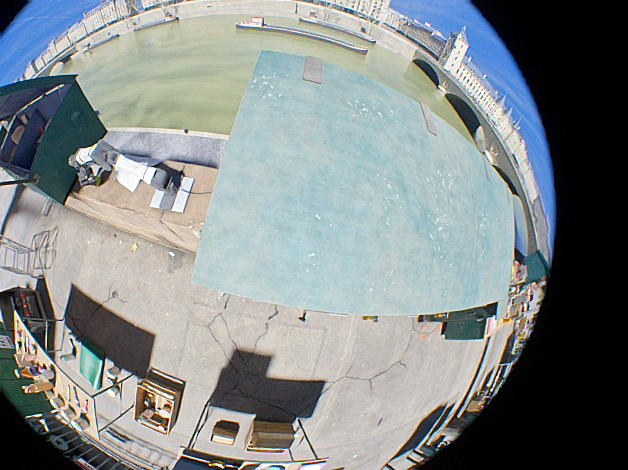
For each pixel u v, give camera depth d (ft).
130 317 4.612
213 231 1.420
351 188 1.426
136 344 4.269
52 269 4.891
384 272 1.299
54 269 4.906
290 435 2.568
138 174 2.435
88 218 5.873
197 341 4.489
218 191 1.468
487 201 1.291
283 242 1.384
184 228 2.833
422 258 1.286
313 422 3.212
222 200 1.455
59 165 2.545
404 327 4.407
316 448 2.527
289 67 1.672
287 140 1.515
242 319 4.800
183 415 3.313
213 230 1.421
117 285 4.984
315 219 1.401
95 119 3.168
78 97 2.403
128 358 4.021
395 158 1.454
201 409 3.494
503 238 1.135
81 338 3.840
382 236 1.349
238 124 1.560
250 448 2.724
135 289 4.988
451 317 2.910
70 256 5.211
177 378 3.933
